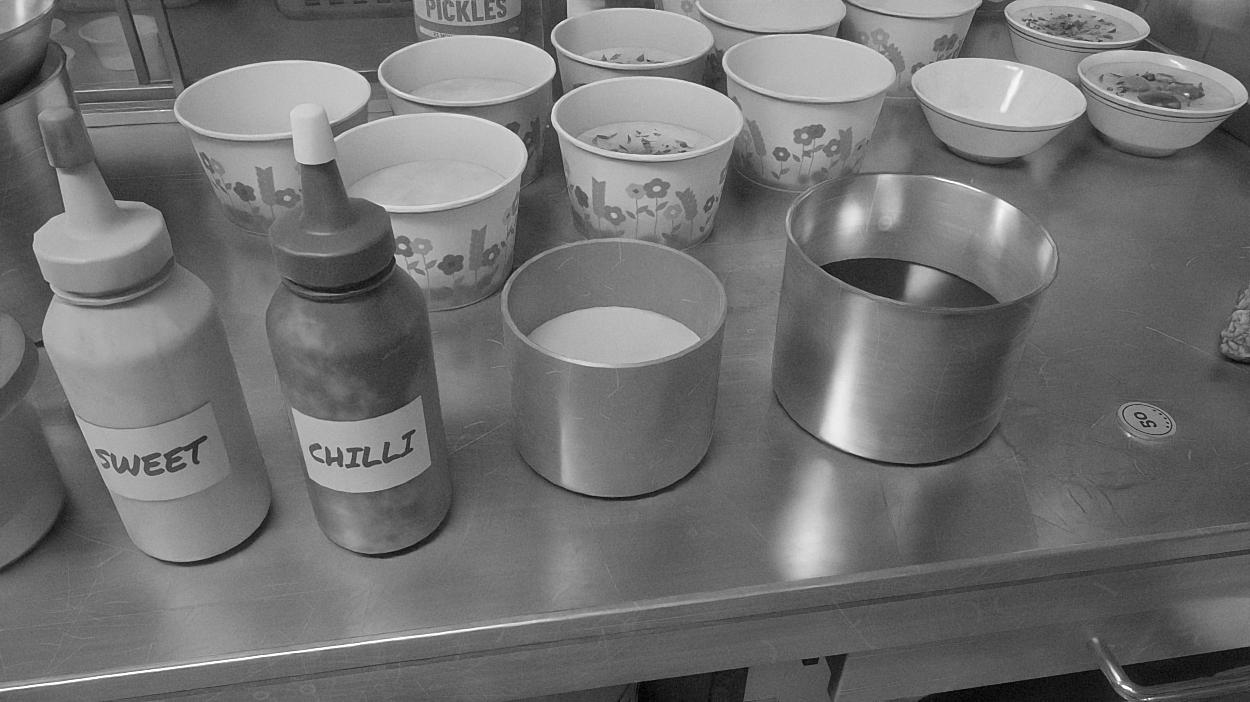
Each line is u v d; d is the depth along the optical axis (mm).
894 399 452
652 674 425
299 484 464
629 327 495
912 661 464
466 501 458
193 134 603
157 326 356
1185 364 551
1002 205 494
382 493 403
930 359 435
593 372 407
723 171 617
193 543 413
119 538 436
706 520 451
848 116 660
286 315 360
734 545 440
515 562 429
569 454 442
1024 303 429
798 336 473
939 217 522
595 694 748
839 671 465
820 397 475
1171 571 444
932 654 464
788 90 757
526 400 441
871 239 538
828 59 740
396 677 394
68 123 322
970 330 426
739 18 851
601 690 751
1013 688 569
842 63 736
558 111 626
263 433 492
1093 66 784
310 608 408
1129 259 639
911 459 474
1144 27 846
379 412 378
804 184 695
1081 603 448
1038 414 515
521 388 440
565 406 424
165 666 369
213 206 671
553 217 668
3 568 421
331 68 673
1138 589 449
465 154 623
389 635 382
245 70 668
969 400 456
